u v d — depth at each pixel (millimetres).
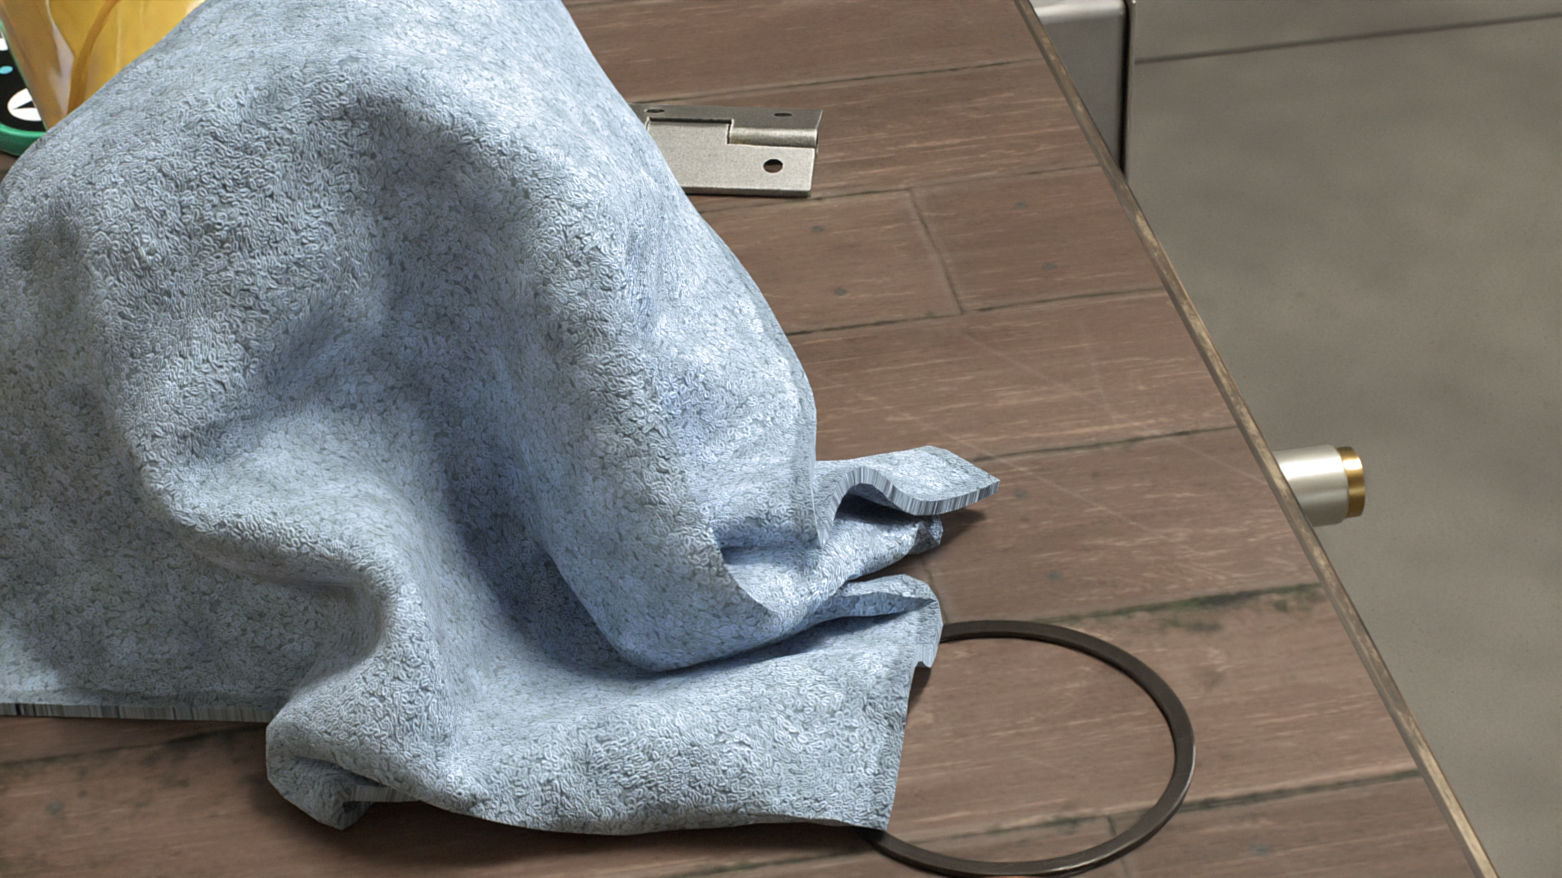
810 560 689
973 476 742
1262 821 656
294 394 680
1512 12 2920
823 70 937
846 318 822
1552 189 2649
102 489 703
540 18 734
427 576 664
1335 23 2910
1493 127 2740
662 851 653
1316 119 2760
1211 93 2804
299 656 703
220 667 701
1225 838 652
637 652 684
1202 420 779
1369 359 2441
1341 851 648
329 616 706
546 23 736
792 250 851
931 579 728
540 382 672
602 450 665
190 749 684
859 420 783
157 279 659
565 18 757
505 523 713
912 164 889
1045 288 832
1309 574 726
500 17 712
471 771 646
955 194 874
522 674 686
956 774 671
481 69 681
